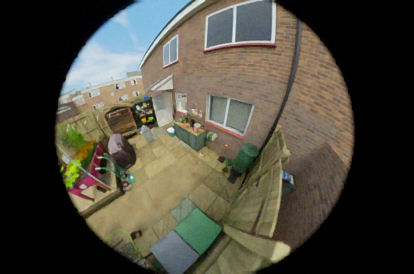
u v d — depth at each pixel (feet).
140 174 6.385
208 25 3.287
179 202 4.930
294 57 1.731
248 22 1.946
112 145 5.180
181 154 9.448
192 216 2.534
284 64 2.378
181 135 10.737
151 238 2.146
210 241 1.586
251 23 1.906
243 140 6.713
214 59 4.978
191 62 6.420
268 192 1.648
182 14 2.966
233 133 7.234
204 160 8.900
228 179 6.914
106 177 4.465
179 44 5.953
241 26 2.346
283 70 2.598
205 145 10.763
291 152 3.957
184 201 5.053
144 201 4.344
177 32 5.093
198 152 9.909
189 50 5.758
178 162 8.414
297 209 1.905
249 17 1.670
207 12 2.496
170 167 7.749
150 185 5.700
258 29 1.969
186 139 10.196
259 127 5.268
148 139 10.453
